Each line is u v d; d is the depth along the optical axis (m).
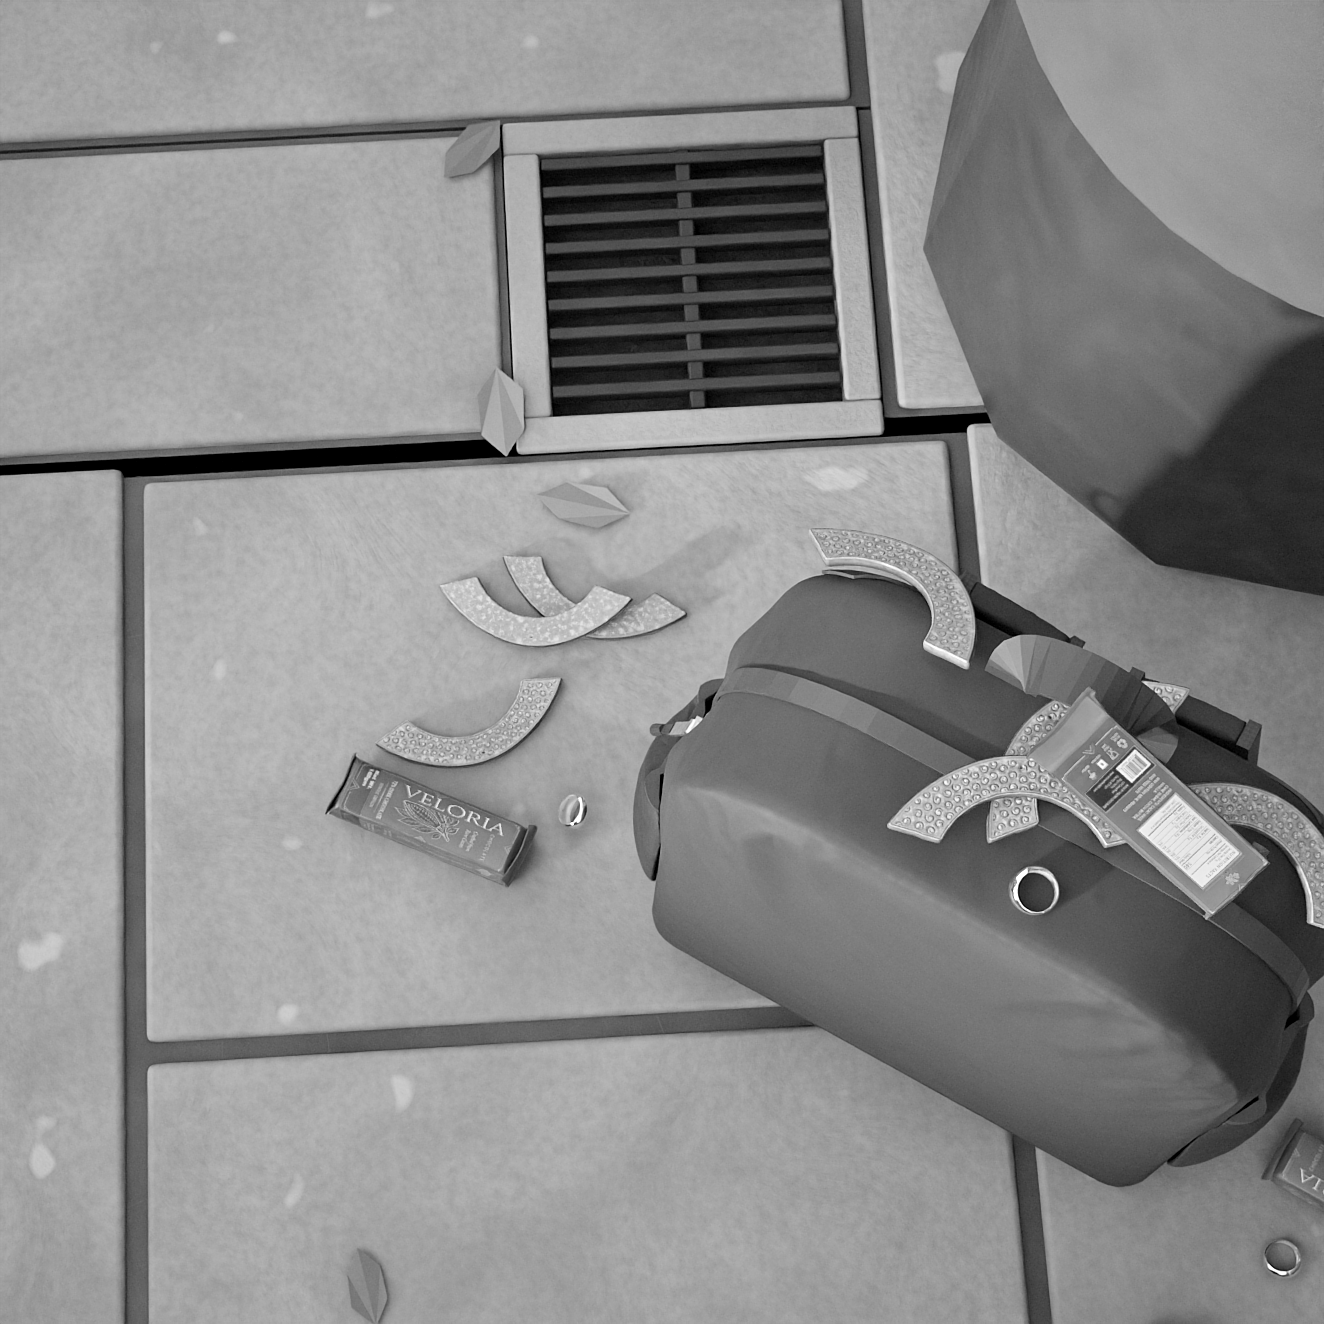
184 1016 1.516
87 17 1.691
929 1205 1.490
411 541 1.595
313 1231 1.485
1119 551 1.597
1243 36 1.072
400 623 1.581
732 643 1.579
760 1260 1.482
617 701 1.569
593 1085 1.508
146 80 1.679
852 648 1.180
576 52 1.686
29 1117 1.501
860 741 1.161
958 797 1.138
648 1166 1.496
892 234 1.652
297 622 1.581
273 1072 1.509
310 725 1.564
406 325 1.635
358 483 1.605
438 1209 1.488
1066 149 1.372
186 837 1.545
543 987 1.522
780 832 1.159
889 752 1.158
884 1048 1.400
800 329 1.640
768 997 1.493
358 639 1.578
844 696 1.168
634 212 1.656
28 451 1.612
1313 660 1.579
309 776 1.555
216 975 1.523
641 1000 1.520
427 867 1.541
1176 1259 1.483
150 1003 1.519
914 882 1.144
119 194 1.658
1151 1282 1.480
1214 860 1.116
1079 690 1.113
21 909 1.533
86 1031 1.514
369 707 1.567
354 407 1.620
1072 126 1.356
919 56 1.686
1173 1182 1.495
